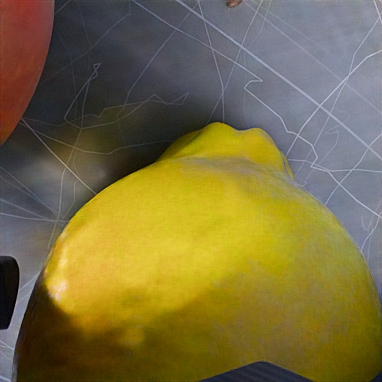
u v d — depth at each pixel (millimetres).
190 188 101
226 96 137
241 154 116
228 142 118
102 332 90
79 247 101
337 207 148
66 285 98
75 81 131
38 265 139
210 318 88
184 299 89
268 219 98
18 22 83
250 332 88
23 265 139
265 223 97
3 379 145
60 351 93
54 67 130
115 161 137
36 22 87
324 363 90
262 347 87
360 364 94
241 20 134
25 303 141
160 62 133
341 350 92
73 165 135
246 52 136
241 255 93
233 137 119
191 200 99
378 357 98
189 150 118
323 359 90
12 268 114
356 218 150
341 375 91
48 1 91
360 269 105
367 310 101
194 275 91
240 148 117
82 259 99
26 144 133
